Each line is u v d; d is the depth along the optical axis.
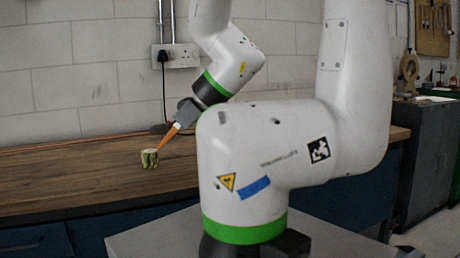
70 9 1.122
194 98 0.743
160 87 1.351
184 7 1.322
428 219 1.807
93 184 0.712
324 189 0.993
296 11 1.566
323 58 0.400
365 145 0.378
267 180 0.354
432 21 2.053
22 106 1.114
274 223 0.377
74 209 0.678
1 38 1.025
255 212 0.359
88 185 0.705
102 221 0.702
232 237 0.371
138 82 1.305
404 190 1.647
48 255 0.654
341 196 1.042
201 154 0.376
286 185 0.374
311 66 1.674
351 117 0.376
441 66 2.136
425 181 1.660
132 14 1.235
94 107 1.246
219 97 0.710
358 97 0.367
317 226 0.508
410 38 1.996
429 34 2.111
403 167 1.647
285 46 1.578
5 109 1.084
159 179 0.744
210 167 0.364
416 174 1.589
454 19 2.296
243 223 0.362
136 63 1.285
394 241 1.626
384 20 0.359
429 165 1.644
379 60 0.357
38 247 0.640
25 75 1.097
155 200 0.763
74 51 1.165
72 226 0.672
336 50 0.376
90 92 1.227
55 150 1.028
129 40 1.253
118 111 1.293
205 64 1.417
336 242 0.453
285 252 0.343
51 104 1.165
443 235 1.593
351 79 0.367
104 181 0.732
